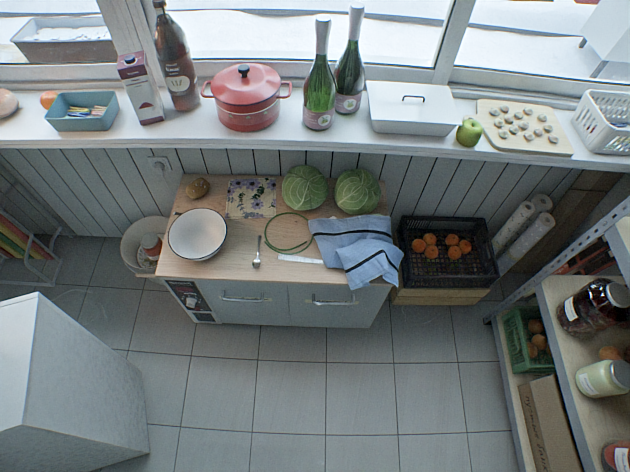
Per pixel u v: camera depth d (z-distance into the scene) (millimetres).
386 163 1366
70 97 1004
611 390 951
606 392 970
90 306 1672
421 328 1677
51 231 1849
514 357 1454
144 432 1342
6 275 1736
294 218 1323
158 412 1438
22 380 775
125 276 1765
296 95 1082
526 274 1842
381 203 1372
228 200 1356
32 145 987
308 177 1249
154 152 1331
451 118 958
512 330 1477
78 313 1649
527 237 1475
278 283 1216
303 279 1197
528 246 1502
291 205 1279
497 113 1039
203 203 1347
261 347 1610
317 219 1270
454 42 958
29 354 813
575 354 1125
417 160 1346
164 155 1346
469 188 1476
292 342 1627
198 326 1649
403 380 1548
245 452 1374
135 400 1359
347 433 1427
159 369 1534
